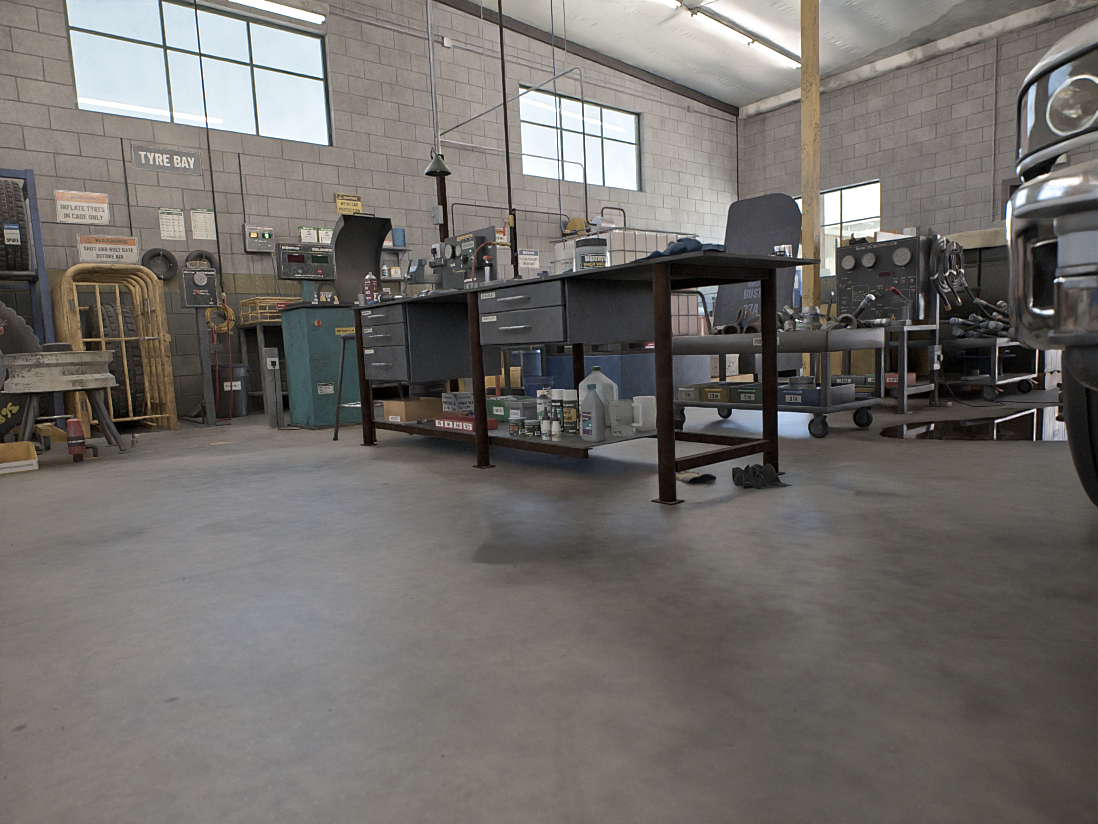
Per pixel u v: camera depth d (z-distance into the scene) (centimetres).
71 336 520.5
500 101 903.0
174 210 671.1
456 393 431.7
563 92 970.7
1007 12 889.6
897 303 476.4
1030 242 131.9
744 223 454.2
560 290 269.5
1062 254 103.5
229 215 703.2
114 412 554.8
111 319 550.9
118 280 609.4
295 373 534.3
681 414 433.8
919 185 1021.5
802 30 528.1
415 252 837.6
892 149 1045.1
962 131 971.2
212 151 690.0
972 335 502.0
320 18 597.0
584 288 274.9
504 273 922.6
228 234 703.5
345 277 602.0
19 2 588.9
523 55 922.1
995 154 944.0
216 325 701.1
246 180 711.6
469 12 861.3
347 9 765.7
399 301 364.7
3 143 587.4
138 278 596.1
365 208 794.3
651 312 300.3
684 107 1126.1
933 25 921.2
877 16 898.3
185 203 677.3
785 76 1078.6
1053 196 124.8
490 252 403.2
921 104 1007.7
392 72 806.0
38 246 517.7
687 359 675.4
